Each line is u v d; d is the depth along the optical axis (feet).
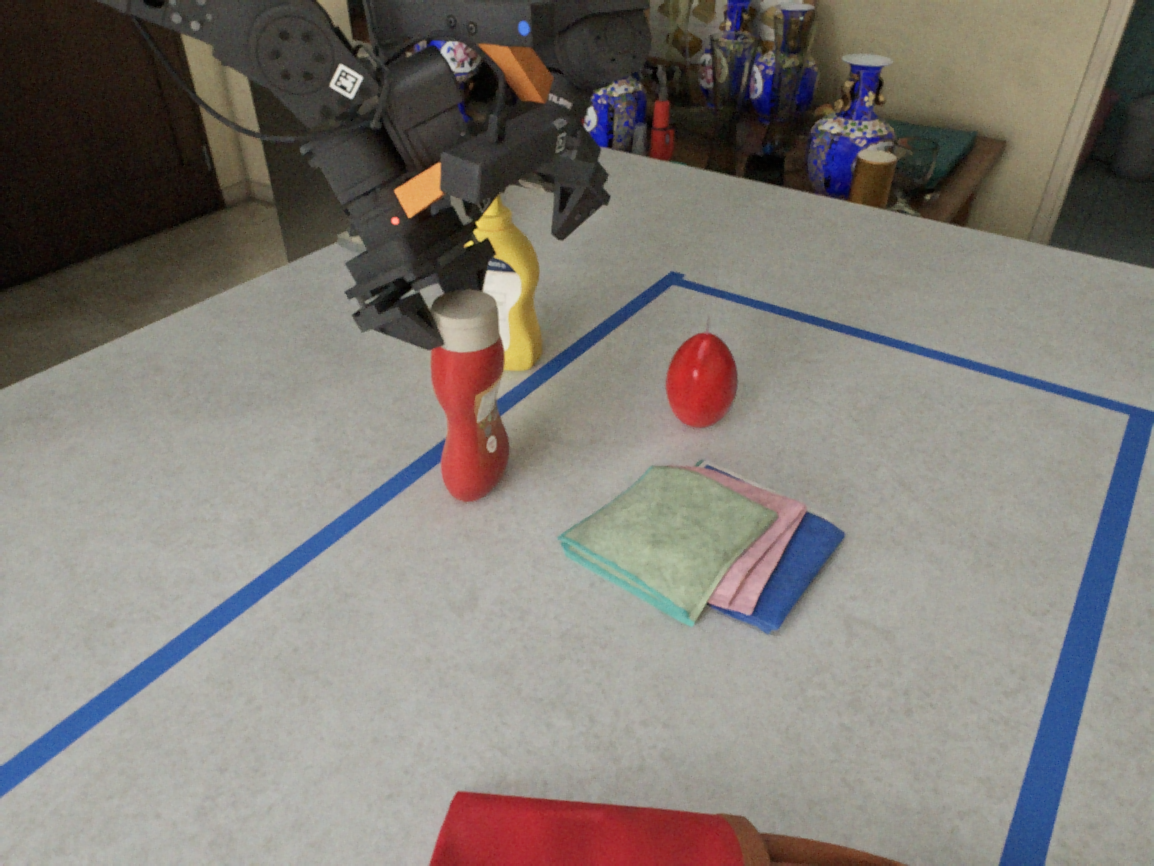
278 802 1.688
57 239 9.922
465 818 1.622
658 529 2.203
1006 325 3.301
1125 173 12.784
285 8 1.744
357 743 1.797
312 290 3.509
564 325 3.280
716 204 4.317
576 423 2.750
